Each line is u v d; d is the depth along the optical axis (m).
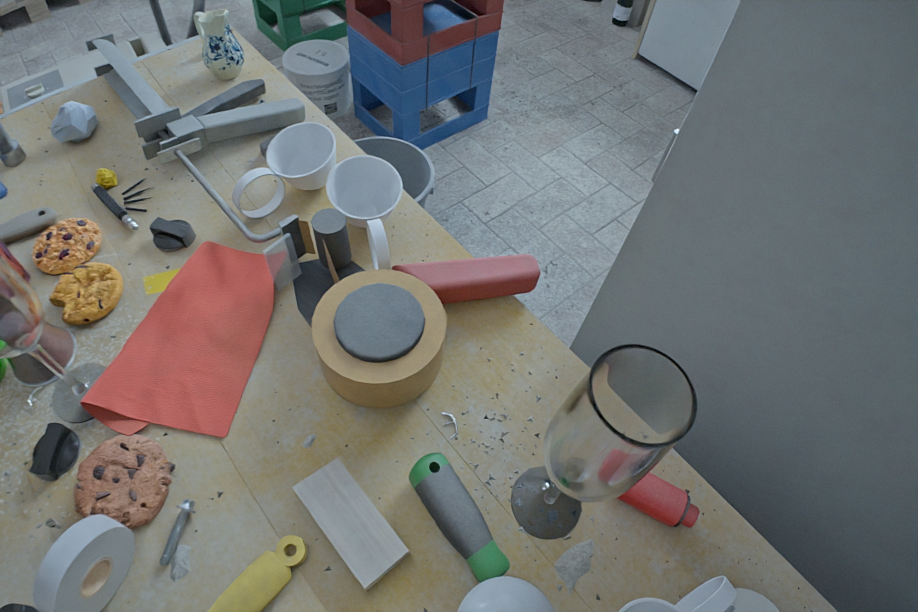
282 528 0.390
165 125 0.586
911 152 0.256
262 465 0.417
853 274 0.317
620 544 0.402
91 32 2.183
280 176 0.544
